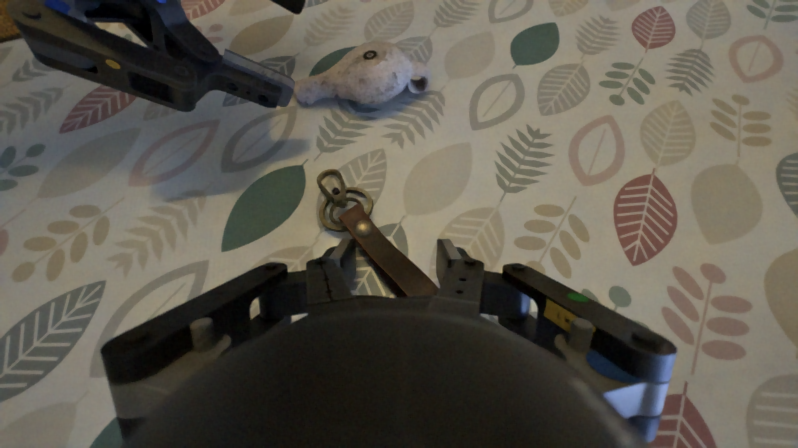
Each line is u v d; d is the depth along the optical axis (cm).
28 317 16.0
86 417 14.1
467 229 18.4
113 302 16.4
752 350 15.4
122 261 17.4
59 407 14.3
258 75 16.2
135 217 18.6
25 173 20.0
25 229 18.2
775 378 14.8
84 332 15.7
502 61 25.1
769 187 19.7
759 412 14.2
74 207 18.9
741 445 13.6
